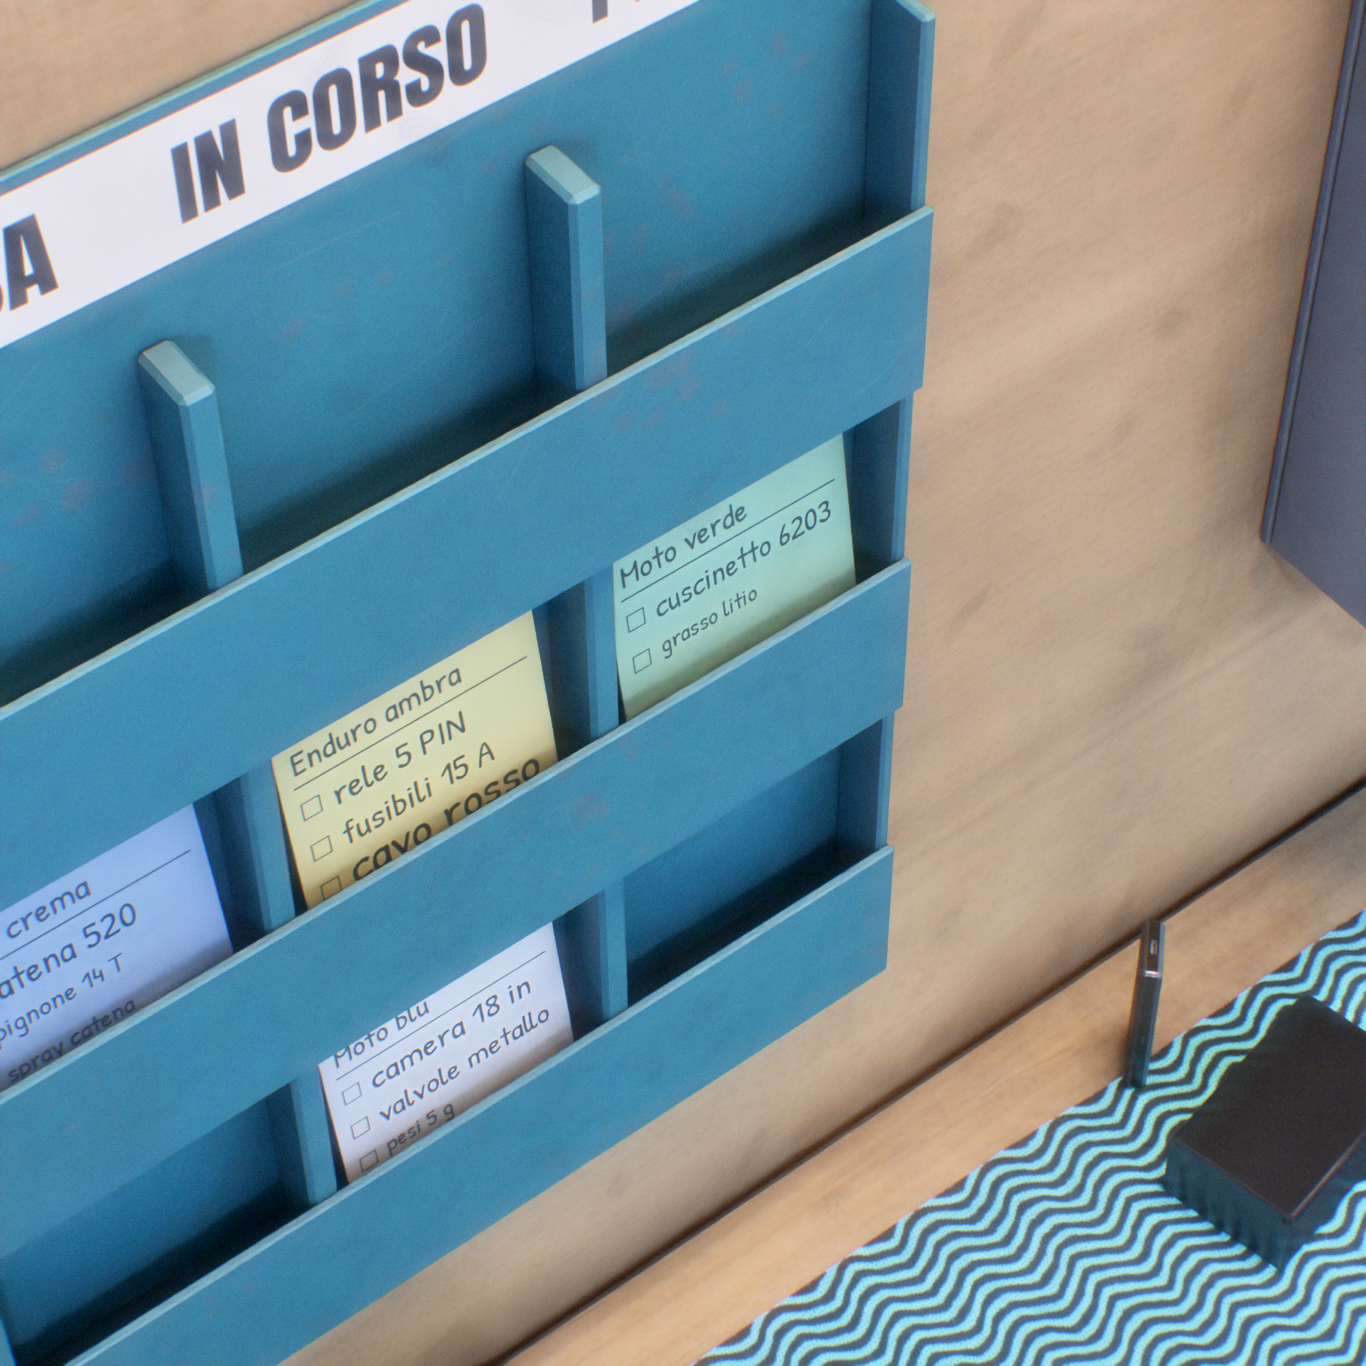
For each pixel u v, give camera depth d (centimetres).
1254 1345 153.4
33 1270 126.0
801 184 114.6
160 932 115.9
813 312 114.1
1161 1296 154.8
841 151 114.9
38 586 103.4
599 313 107.7
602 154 107.3
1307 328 141.5
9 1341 127.9
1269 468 148.2
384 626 110.1
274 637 106.9
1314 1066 157.6
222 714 107.6
